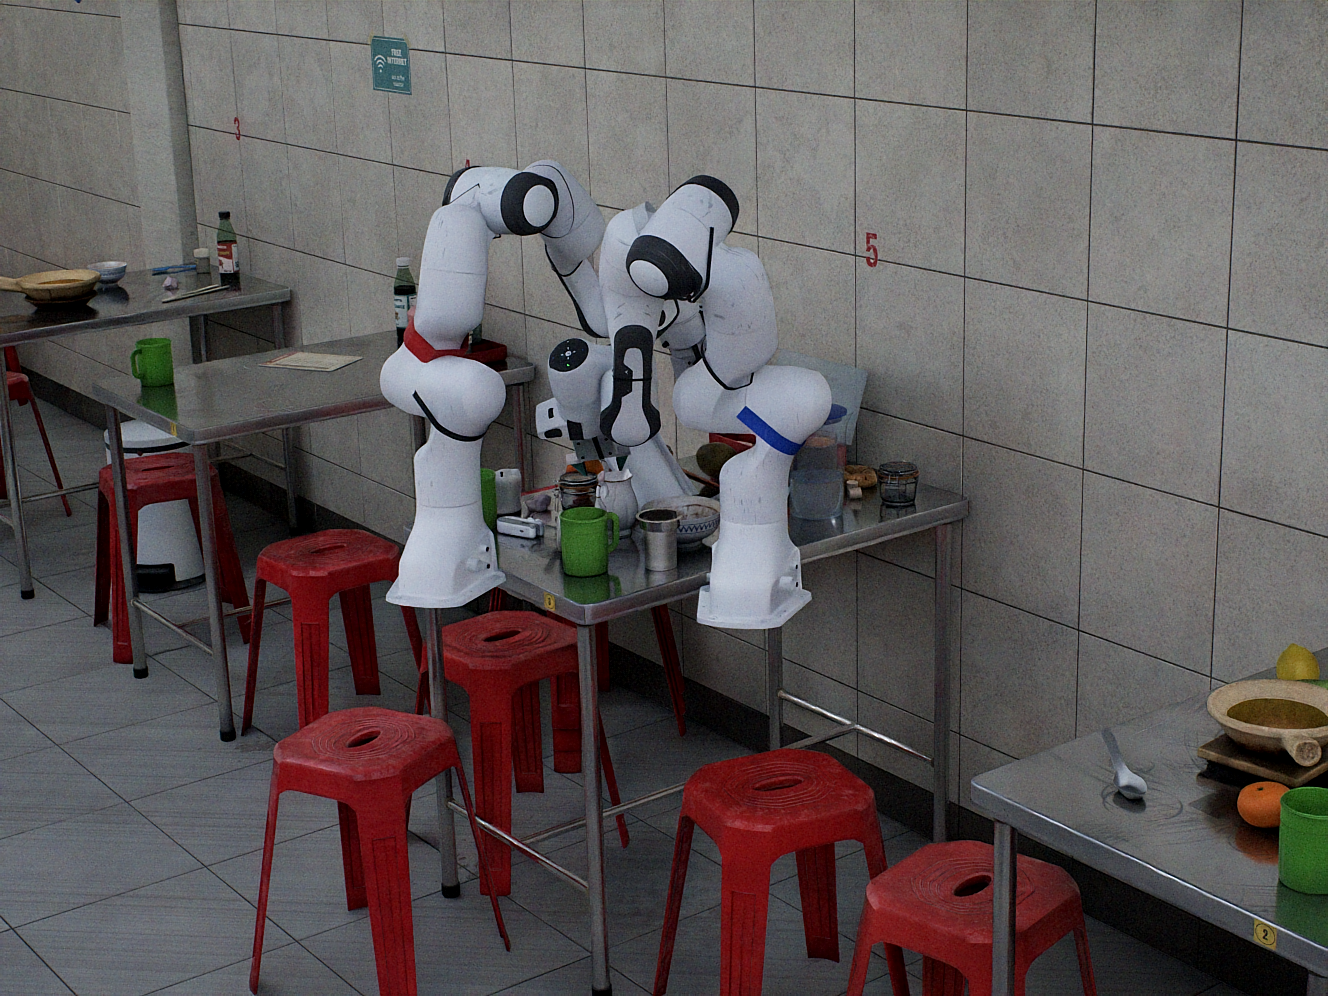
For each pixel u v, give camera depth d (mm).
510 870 4130
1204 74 3393
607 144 4758
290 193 6070
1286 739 2707
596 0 4684
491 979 3828
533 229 3497
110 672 5334
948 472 4063
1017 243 3798
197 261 6397
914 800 4341
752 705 4734
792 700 4513
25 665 5397
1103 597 3799
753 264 3189
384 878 3635
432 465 3531
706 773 3568
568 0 4771
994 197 3822
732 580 3385
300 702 4683
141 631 5263
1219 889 2492
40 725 5017
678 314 3841
